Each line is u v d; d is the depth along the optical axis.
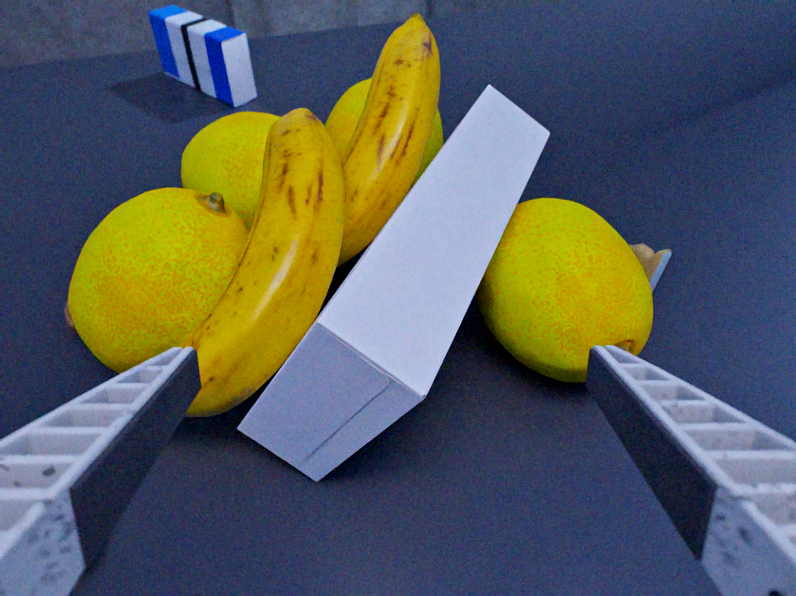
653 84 0.519
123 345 0.231
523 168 0.260
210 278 0.228
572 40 0.600
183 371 0.129
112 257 0.222
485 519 0.223
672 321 0.301
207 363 0.202
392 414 0.181
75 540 0.087
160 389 0.117
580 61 0.558
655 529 0.220
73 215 0.372
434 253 0.203
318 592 0.204
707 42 0.594
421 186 0.219
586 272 0.229
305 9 1.121
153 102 0.494
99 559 0.212
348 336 0.168
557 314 0.230
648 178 0.403
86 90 0.512
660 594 0.203
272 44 0.593
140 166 0.417
